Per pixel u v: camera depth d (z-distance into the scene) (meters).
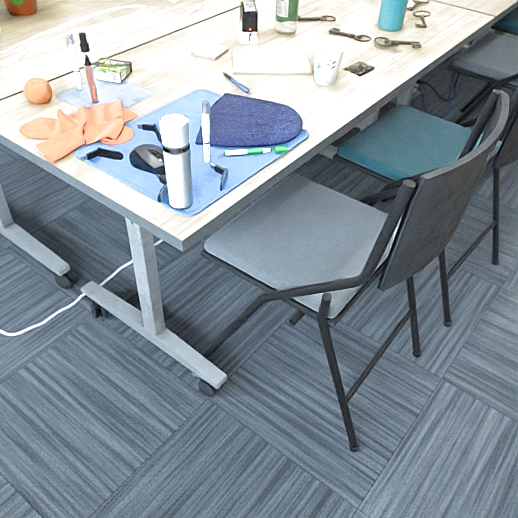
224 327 1.767
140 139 1.181
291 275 1.285
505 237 2.145
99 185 1.061
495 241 1.978
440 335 1.771
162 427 1.501
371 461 1.449
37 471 1.400
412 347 1.732
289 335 1.751
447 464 1.449
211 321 1.784
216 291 1.882
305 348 1.715
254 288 1.899
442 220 1.017
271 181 1.107
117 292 1.864
